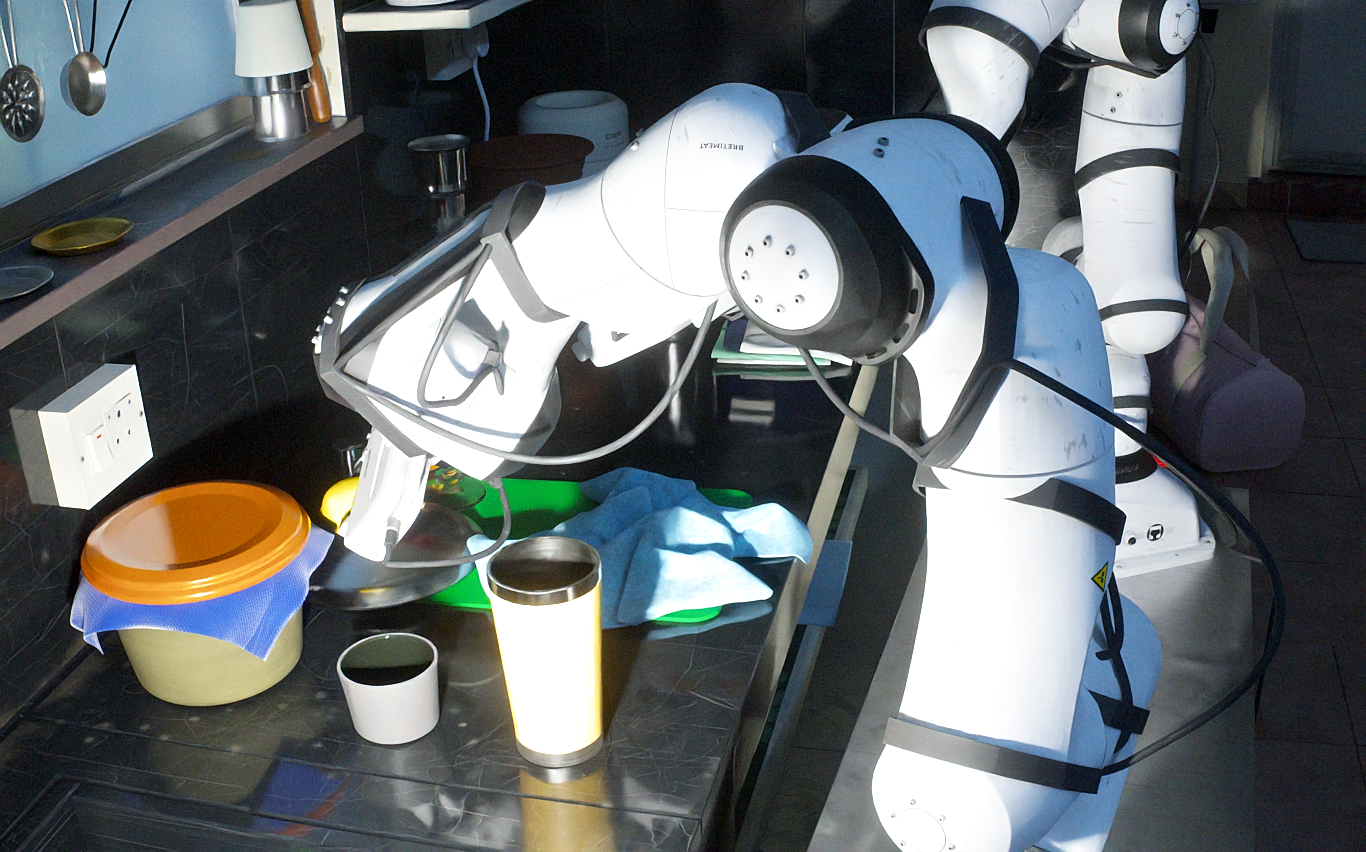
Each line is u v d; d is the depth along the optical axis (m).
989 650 0.840
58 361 1.252
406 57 1.906
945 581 0.860
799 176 0.776
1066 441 0.803
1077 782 0.862
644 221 0.897
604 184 0.925
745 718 1.247
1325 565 2.865
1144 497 1.719
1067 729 0.844
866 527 2.411
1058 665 0.838
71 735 1.198
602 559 1.386
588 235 0.929
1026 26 1.350
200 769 1.155
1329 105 4.898
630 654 1.292
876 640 2.496
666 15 2.264
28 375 1.212
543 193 0.969
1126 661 0.923
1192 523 1.748
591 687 1.132
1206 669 1.541
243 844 1.094
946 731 0.838
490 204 0.990
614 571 1.385
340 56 1.743
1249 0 4.492
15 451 1.201
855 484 2.312
